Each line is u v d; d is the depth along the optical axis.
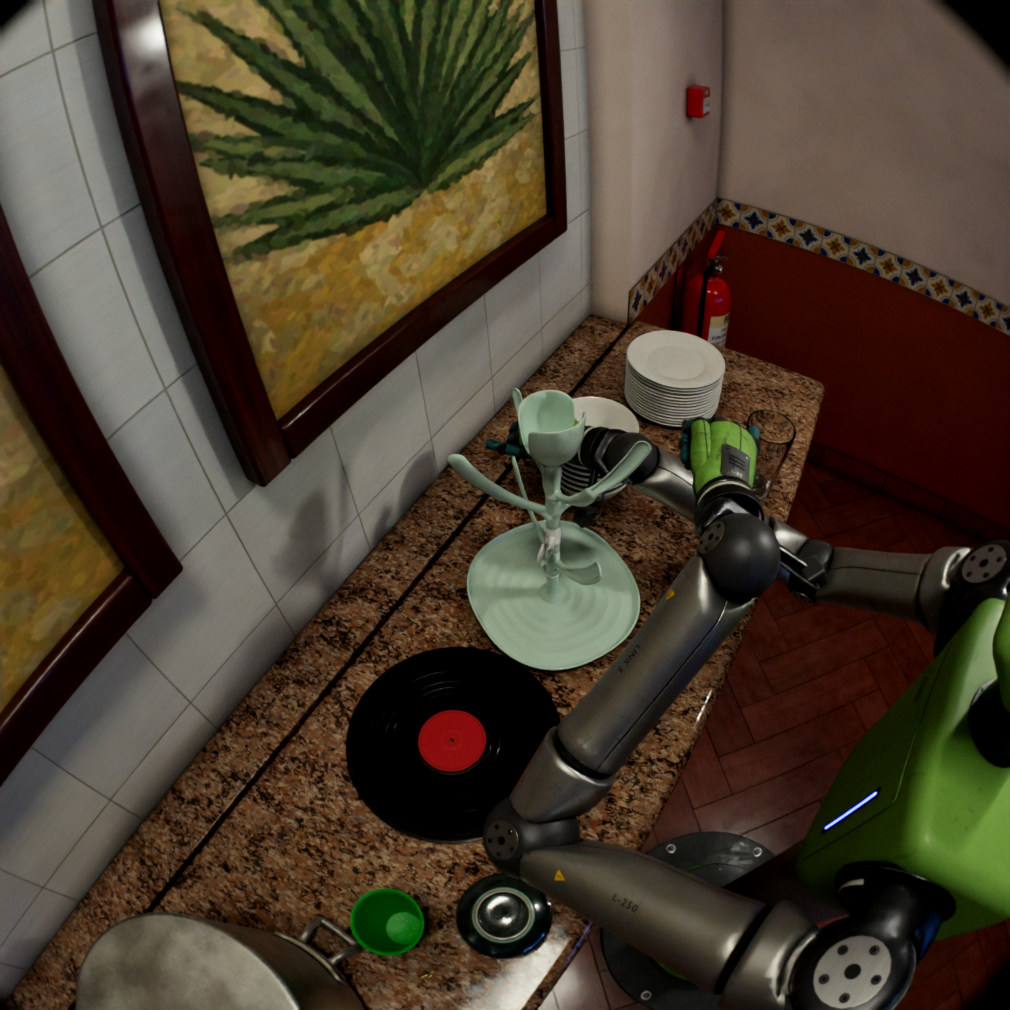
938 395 1.819
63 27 0.298
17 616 0.491
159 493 0.647
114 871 0.697
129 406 0.570
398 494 1.089
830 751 1.597
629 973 1.225
